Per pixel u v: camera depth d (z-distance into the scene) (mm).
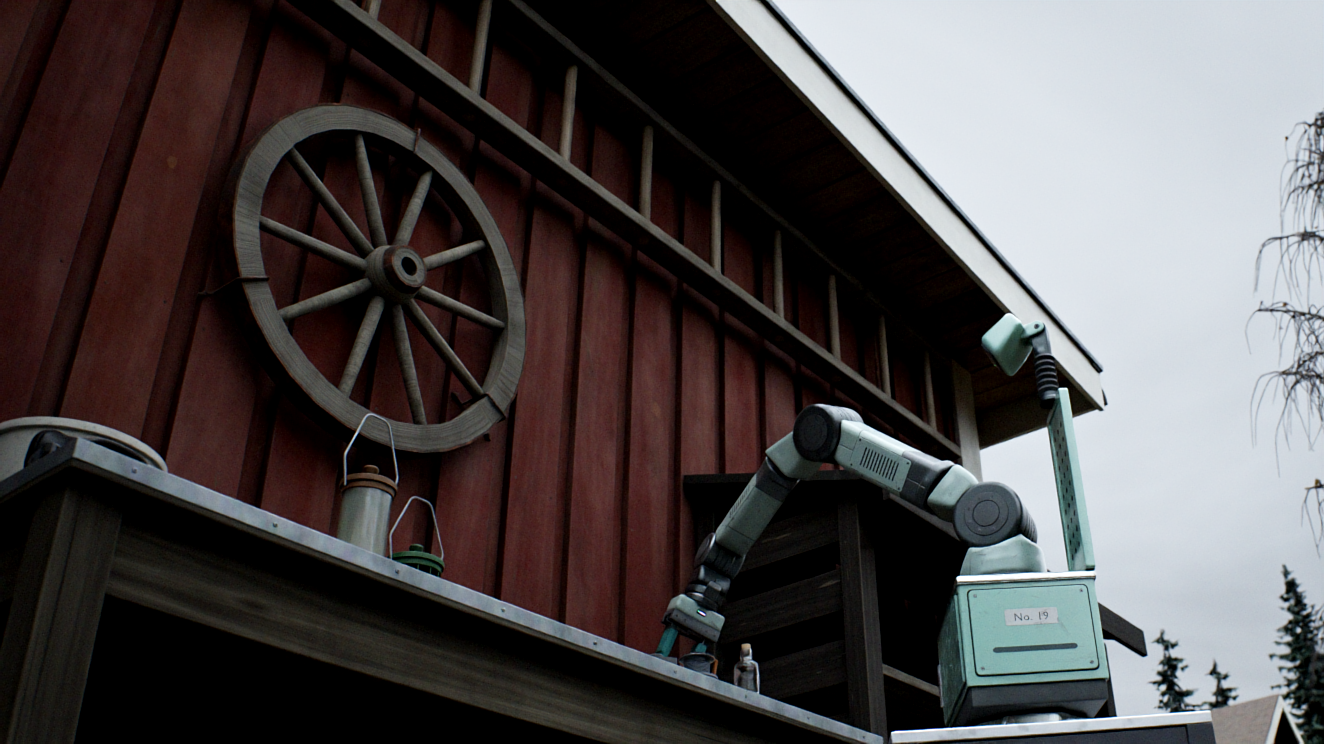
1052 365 2103
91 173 1887
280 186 2212
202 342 1972
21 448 1407
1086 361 4670
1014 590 1859
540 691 1604
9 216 1746
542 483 2555
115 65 1983
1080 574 1880
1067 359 4488
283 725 1807
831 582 2696
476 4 2819
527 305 2694
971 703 1776
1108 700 3589
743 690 1904
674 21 3297
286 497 2019
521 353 2530
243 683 1652
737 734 1919
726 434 3187
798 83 3328
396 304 2289
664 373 3044
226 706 1729
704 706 1869
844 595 2642
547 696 1611
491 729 1893
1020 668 1798
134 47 2026
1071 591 1866
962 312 4376
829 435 2223
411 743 1929
